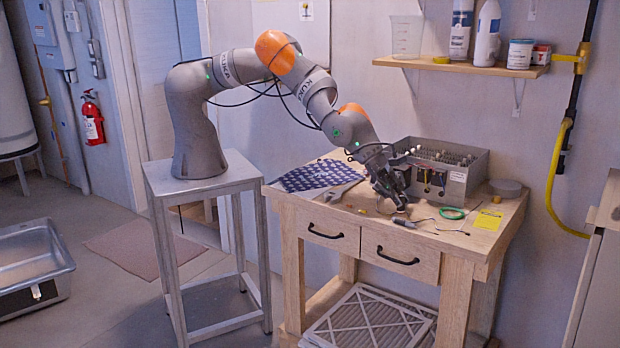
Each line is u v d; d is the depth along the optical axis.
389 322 1.888
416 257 1.375
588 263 1.057
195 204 3.482
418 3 1.601
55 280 2.313
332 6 1.845
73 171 3.791
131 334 2.153
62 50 3.110
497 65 1.417
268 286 2.030
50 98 3.544
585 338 1.111
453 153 1.726
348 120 1.387
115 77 2.965
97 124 3.181
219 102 2.437
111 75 2.953
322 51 1.929
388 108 1.841
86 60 3.108
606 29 1.330
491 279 1.745
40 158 3.929
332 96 1.471
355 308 1.977
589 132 1.441
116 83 2.979
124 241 2.959
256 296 2.192
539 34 1.437
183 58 3.363
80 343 2.102
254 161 2.421
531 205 1.623
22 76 3.793
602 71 1.369
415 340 1.781
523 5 1.438
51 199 3.602
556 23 1.400
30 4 3.091
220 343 2.090
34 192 3.736
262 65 1.629
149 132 3.217
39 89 3.681
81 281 2.559
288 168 2.287
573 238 1.573
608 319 1.064
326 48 1.912
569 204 1.546
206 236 3.008
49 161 4.019
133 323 2.225
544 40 1.434
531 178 1.593
